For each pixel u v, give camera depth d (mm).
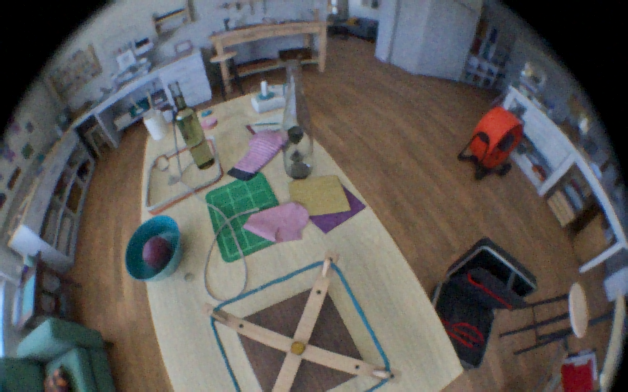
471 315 1057
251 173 585
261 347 410
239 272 486
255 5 1403
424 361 403
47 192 931
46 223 1004
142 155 1810
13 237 573
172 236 504
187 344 423
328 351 378
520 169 1770
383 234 518
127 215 1485
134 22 812
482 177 1562
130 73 1299
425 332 427
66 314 972
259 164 604
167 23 1128
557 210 1416
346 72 2491
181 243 451
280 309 438
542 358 944
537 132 1216
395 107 2033
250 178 588
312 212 534
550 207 1523
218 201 560
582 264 1238
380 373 316
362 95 2126
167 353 413
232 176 592
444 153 1718
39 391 422
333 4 3769
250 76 2475
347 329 437
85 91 1211
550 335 871
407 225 1388
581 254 1174
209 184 580
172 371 398
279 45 2208
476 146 1371
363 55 3068
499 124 1049
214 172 609
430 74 2748
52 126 1026
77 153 1442
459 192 1522
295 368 367
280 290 470
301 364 397
